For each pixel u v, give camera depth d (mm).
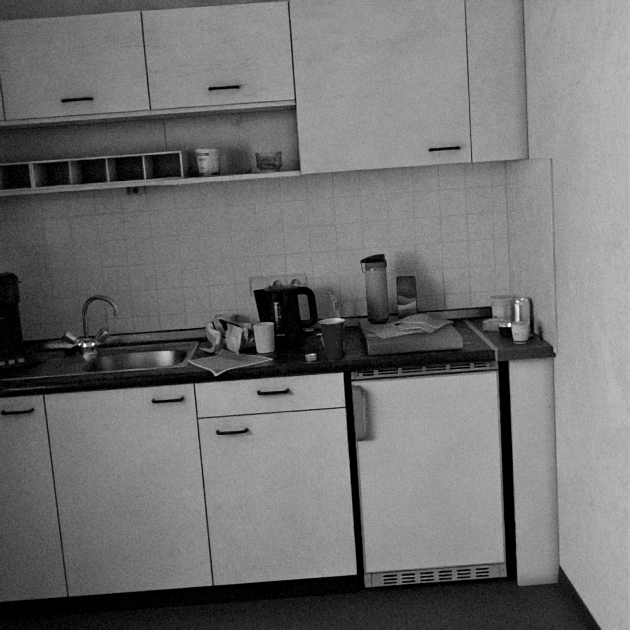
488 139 3220
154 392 3074
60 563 3163
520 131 3218
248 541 3164
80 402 3074
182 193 3548
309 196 3560
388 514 3179
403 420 3126
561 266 2924
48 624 3195
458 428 3135
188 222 3566
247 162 3517
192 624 3123
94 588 3180
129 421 3088
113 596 3244
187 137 3497
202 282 3605
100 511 3136
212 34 3142
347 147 3212
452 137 3214
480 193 3572
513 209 3489
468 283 3627
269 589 3252
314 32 3148
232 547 3166
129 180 3435
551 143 2935
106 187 3321
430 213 3580
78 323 3621
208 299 3616
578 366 2819
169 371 3093
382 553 3201
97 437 3094
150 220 3562
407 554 3204
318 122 3196
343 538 3169
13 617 3249
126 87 3164
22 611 3246
